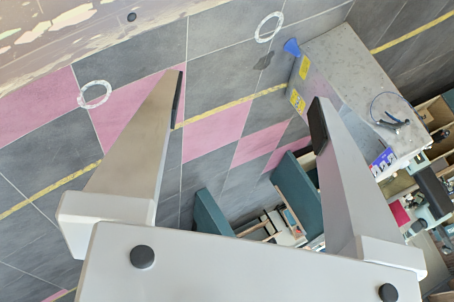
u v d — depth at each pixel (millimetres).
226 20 1153
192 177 2606
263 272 80
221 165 2643
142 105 122
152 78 1315
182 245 81
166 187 2553
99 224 82
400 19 1666
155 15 246
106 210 96
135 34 257
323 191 130
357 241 100
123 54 1110
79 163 1681
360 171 117
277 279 80
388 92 1400
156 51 1168
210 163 2505
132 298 76
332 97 1514
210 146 2225
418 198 2714
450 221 4829
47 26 213
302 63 1563
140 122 118
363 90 1445
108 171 106
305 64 1546
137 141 113
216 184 3018
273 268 81
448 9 1826
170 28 1083
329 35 1475
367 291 81
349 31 1460
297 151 3109
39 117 1215
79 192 98
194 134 1967
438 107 3199
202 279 78
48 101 1159
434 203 2426
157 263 79
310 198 3058
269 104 1990
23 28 206
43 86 1075
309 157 3126
